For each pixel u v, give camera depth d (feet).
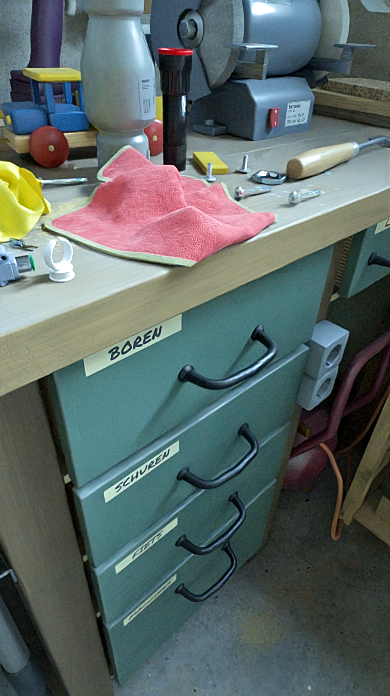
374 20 3.132
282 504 3.884
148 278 1.029
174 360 1.369
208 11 1.866
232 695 2.778
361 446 4.333
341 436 4.487
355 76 3.373
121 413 1.311
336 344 2.088
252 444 1.887
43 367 0.934
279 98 2.201
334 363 2.195
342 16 2.240
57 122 1.660
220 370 1.592
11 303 0.914
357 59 3.315
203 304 1.336
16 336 0.853
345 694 2.806
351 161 1.958
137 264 1.078
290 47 2.143
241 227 1.160
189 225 1.085
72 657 2.046
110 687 2.595
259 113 2.138
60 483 1.388
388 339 2.672
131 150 1.494
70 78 1.598
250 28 1.938
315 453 3.272
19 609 3.123
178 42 2.006
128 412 1.332
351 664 2.938
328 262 1.780
